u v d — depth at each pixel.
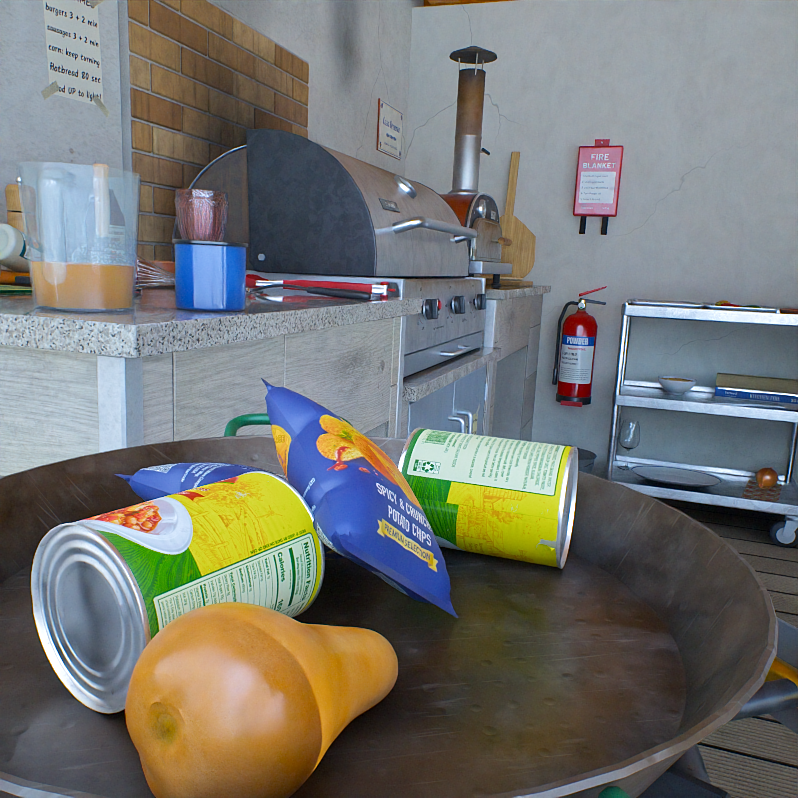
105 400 0.714
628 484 2.886
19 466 0.764
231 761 0.217
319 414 0.399
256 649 0.230
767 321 2.644
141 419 0.736
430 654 0.353
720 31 2.964
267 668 0.227
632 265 3.200
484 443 0.461
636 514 0.462
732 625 0.335
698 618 0.369
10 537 0.426
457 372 1.834
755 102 2.963
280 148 1.564
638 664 0.354
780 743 1.608
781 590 2.392
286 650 0.235
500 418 3.162
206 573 0.301
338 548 0.336
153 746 0.228
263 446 0.571
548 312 3.343
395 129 3.250
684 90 3.035
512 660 0.351
